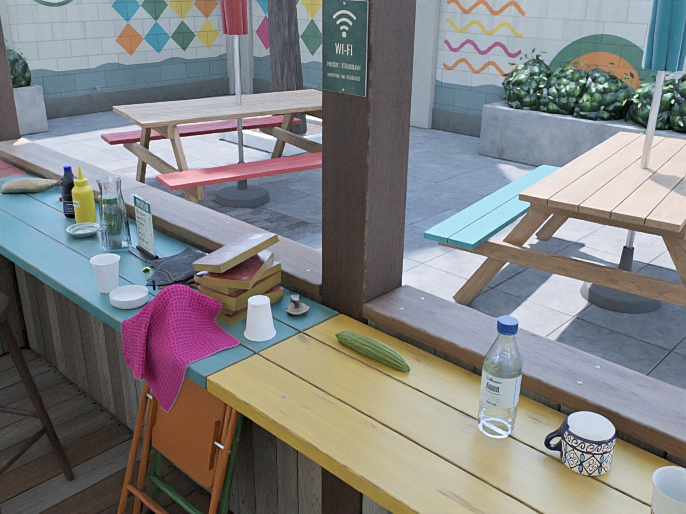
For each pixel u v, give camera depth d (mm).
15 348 2182
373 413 1248
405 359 1423
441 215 5179
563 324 3602
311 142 5503
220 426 1914
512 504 1039
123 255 1919
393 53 1393
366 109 1392
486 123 6753
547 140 6353
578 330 3533
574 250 4557
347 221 1519
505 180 6075
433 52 7676
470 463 1124
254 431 2061
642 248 4606
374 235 1513
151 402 2099
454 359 1424
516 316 3669
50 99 8204
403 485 1074
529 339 1406
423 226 4953
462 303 3787
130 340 1527
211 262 1545
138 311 1607
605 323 3608
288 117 5831
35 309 3094
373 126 1410
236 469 2204
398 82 1429
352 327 1548
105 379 2753
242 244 1615
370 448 1156
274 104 5183
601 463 1089
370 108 1389
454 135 7726
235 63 5060
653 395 1225
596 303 3797
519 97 6465
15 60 7178
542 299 3867
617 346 3388
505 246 3481
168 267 1794
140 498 2119
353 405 1270
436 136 7673
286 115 5855
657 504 932
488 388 1156
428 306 1539
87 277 1780
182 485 2435
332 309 1631
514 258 3472
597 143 6033
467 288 3738
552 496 1056
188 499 2370
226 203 5300
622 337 3473
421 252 4492
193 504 2348
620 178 3420
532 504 1039
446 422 1226
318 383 1336
